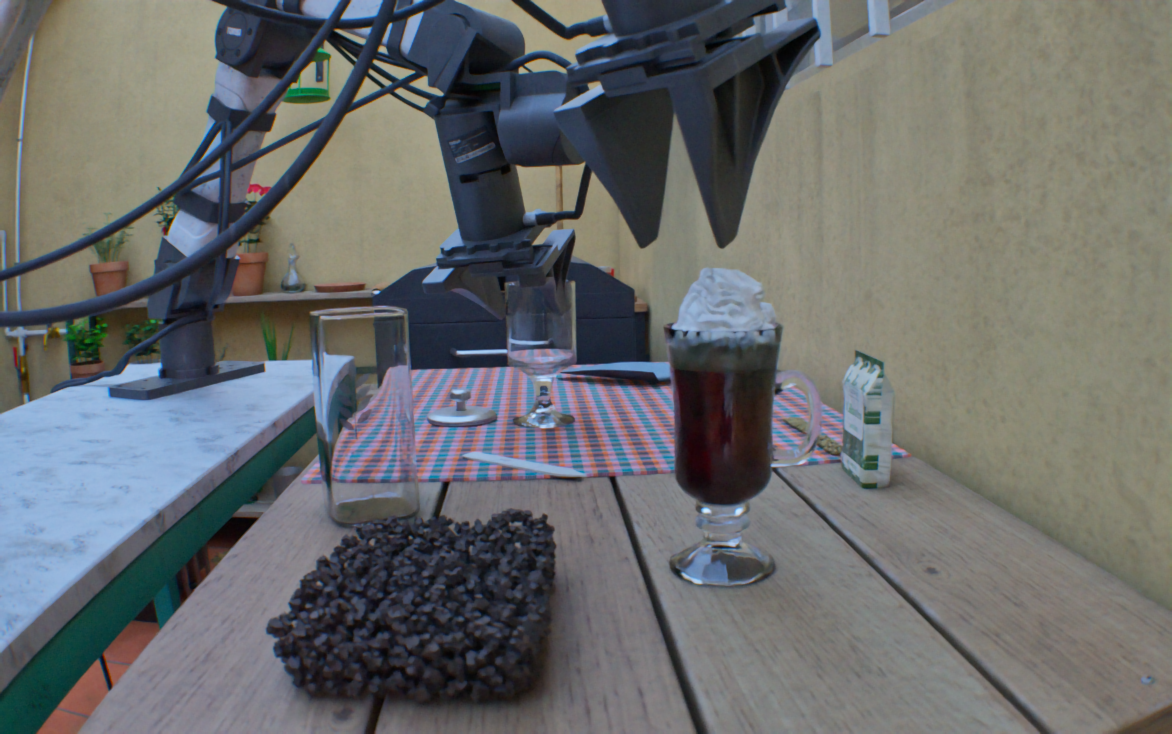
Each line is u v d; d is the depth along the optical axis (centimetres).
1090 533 42.8
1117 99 38.6
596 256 302.4
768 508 55.3
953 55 57.5
